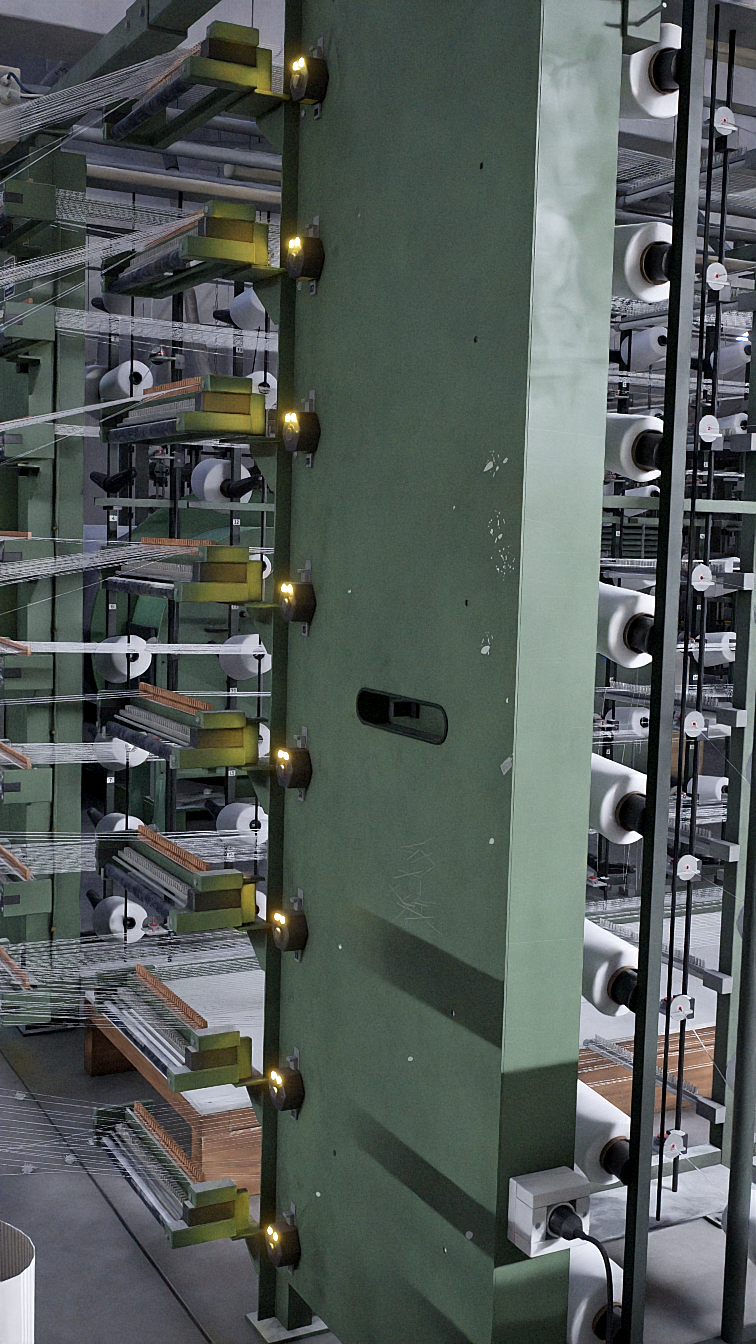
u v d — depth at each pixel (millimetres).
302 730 2312
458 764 1888
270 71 2253
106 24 5278
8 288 3945
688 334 2017
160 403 2493
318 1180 2298
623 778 2123
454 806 1899
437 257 1908
